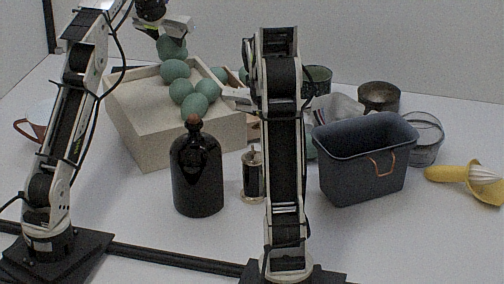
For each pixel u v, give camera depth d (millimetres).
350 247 1613
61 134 1562
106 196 1773
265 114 1332
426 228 1658
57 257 1518
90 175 1842
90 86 1549
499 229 1646
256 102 1678
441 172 1765
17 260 1525
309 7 2106
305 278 1385
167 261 1574
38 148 1942
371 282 1524
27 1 2218
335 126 1739
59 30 2355
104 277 1548
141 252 1579
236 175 1834
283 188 1404
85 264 1540
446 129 1984
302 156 1361
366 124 1762
